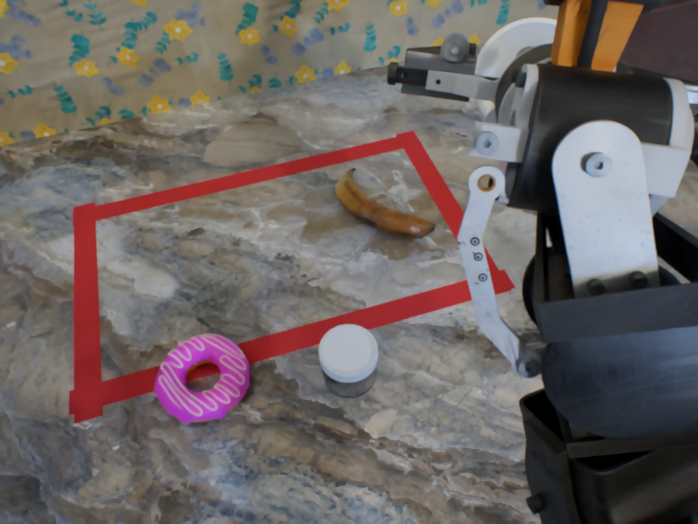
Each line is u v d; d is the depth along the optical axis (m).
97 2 0.778
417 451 0.564
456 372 0.618
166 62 0.875
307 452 0.567
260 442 0.576
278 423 0.588
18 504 0.545
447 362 0.626
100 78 0.862
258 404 0.602
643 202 0.182
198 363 0.618
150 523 0.530
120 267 0.729
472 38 1.020
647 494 0.227
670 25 1.733
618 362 0.201
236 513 0.533
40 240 0.764
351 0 0.892
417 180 0.813
